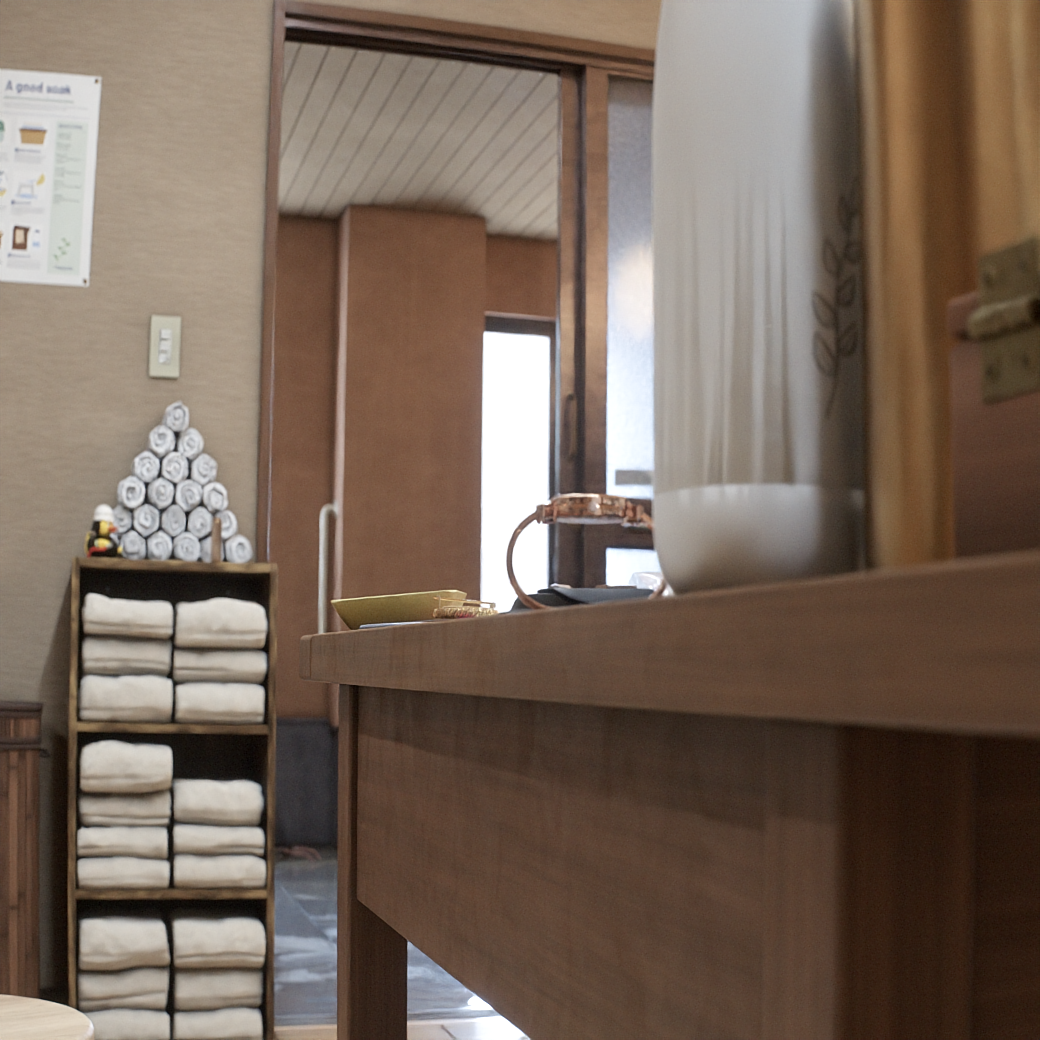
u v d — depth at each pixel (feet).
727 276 1.409
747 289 1.401
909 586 0.983
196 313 11.007
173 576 10.792
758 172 1.406
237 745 10.860
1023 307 1.050
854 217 1.435
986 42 1.265
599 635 1.562
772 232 1.400
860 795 1.230
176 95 11.049
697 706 1.315
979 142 1.261
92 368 10.747
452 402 22.532
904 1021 1.231
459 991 12.359
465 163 20.375
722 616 1.270
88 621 9.720
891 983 1.229
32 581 10.526
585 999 1.857
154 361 10.867
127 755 9.732
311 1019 11.171
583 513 1.949
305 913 16.195
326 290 23.011
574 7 12.094
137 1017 9.709
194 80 11.098
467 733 2.438
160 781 9.774
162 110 11.010
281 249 22.831
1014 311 1.059
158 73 11.016
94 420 10.731
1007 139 1.258
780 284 1.397
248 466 11.061
